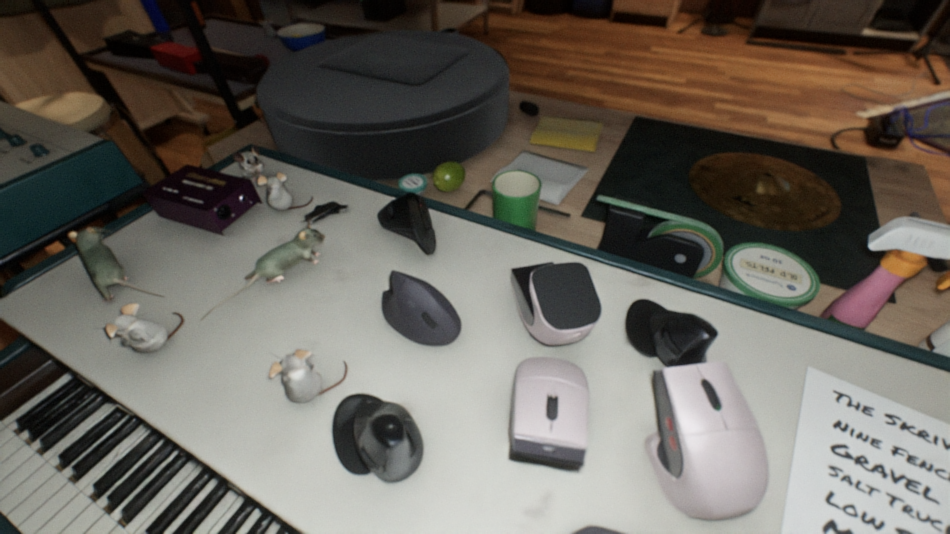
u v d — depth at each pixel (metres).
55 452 0.503
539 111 1.052
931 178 2.105
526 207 0.657
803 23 3.364
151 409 0.424
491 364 0.448
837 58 3.219
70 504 0.462
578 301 0.417
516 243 0.583
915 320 0.576
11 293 0.543
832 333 0.465
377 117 0.774
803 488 0.356
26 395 0.557
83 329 0.498
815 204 0.742
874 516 0.340
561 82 3.078
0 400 0.535
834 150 0.882
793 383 0.424
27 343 0.580
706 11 3.779
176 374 0.451
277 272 0.530
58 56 2.037
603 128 0.981
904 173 0.817
